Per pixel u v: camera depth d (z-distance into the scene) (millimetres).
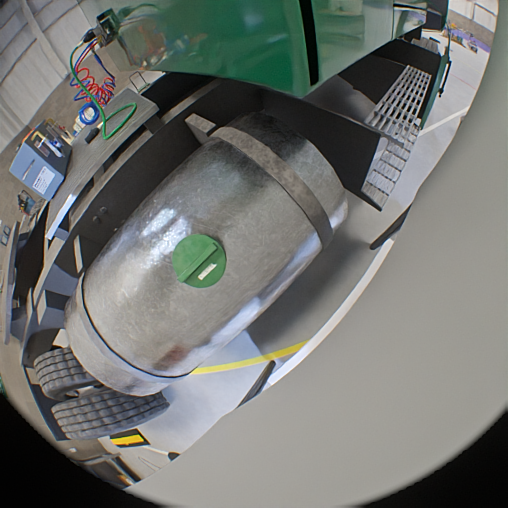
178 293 379
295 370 370
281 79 187
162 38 273
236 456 82
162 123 641
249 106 903
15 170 304
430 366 65
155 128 631
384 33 230
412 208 519
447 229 199
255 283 442
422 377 62
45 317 368
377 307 288
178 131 712
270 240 442
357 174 816
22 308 319
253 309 471
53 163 494
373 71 1008
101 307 342
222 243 413
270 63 176
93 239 625
